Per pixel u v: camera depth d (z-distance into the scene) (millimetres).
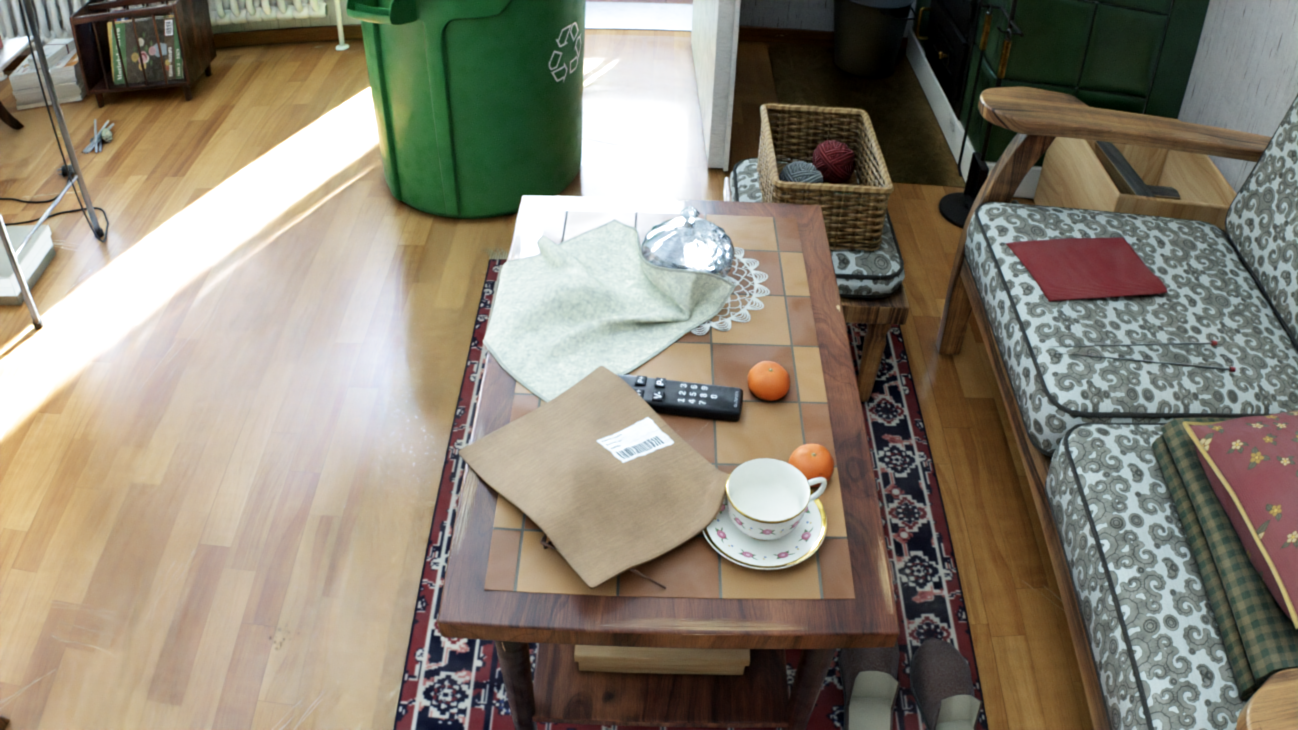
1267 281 1599
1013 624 1579
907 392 1997
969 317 2028
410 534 1704
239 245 2343
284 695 1444
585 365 1286
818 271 1457
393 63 2173
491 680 1487
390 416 1919
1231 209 1740
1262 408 1399
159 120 2863
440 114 2205
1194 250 1714
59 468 1767
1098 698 1192
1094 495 1265
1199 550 1140
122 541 1646
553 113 2332
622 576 1045
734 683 1292
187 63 2856
